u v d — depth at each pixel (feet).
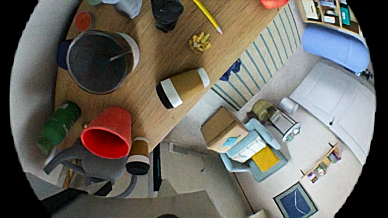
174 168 4.411
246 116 5.653
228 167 4.632
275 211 3.578
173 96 0.662
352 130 2.214
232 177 6.514
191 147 5.954
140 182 2.993
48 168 0.389
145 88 0.796
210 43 0.716
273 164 4.632
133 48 0.505
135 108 0.866
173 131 4.870
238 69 3.702
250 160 5.774
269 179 4.845
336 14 1.673
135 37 0.594
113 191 2.220
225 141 3.948
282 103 5.754
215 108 4.715
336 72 3.650
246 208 4.733
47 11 0.190
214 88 4.101
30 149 0.337
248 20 0.684
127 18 0.520
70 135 0.822
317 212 1.926
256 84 4.535
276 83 4.881
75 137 0.852
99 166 0.708
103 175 0.696
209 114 4.827
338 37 2.022
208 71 0.847
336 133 2.947
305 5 2.477
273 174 4.836
